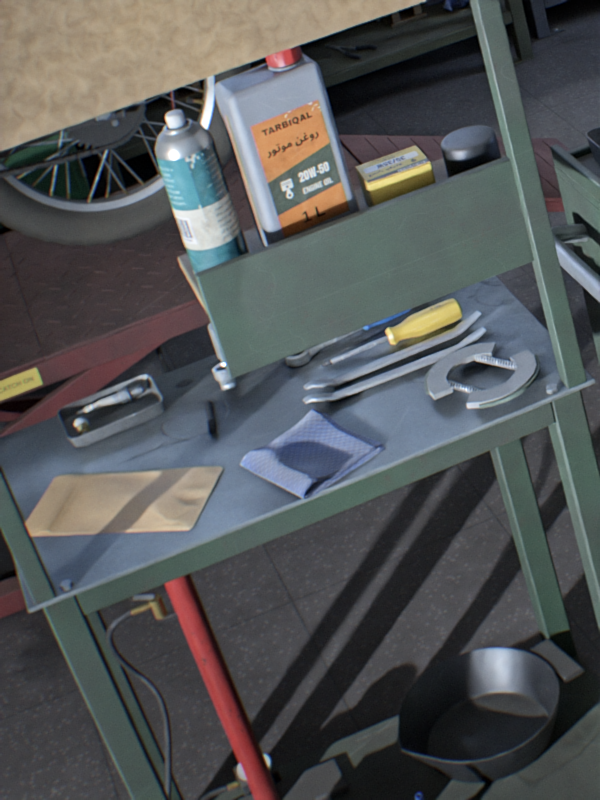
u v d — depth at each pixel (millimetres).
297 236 1899
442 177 2053
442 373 2146
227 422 2172
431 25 5120
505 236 1997
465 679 2638
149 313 3130
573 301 3890
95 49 1744
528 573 2607
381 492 2051
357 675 2925
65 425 2226
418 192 1936
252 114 1875
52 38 1722
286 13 1814
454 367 2161
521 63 5158
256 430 2143
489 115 4872
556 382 2109
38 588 1896
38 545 2008
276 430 2134
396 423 2097
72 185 4661
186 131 1880
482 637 2954
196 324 3161
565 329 2057
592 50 5140
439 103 5016
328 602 3116
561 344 2062
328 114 1920
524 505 2552
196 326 3162
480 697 2640
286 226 1936
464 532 3225
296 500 1994
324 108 1915
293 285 1911
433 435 2060
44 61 1727
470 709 2620
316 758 2589
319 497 2020
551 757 2503
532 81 5023
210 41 1791
